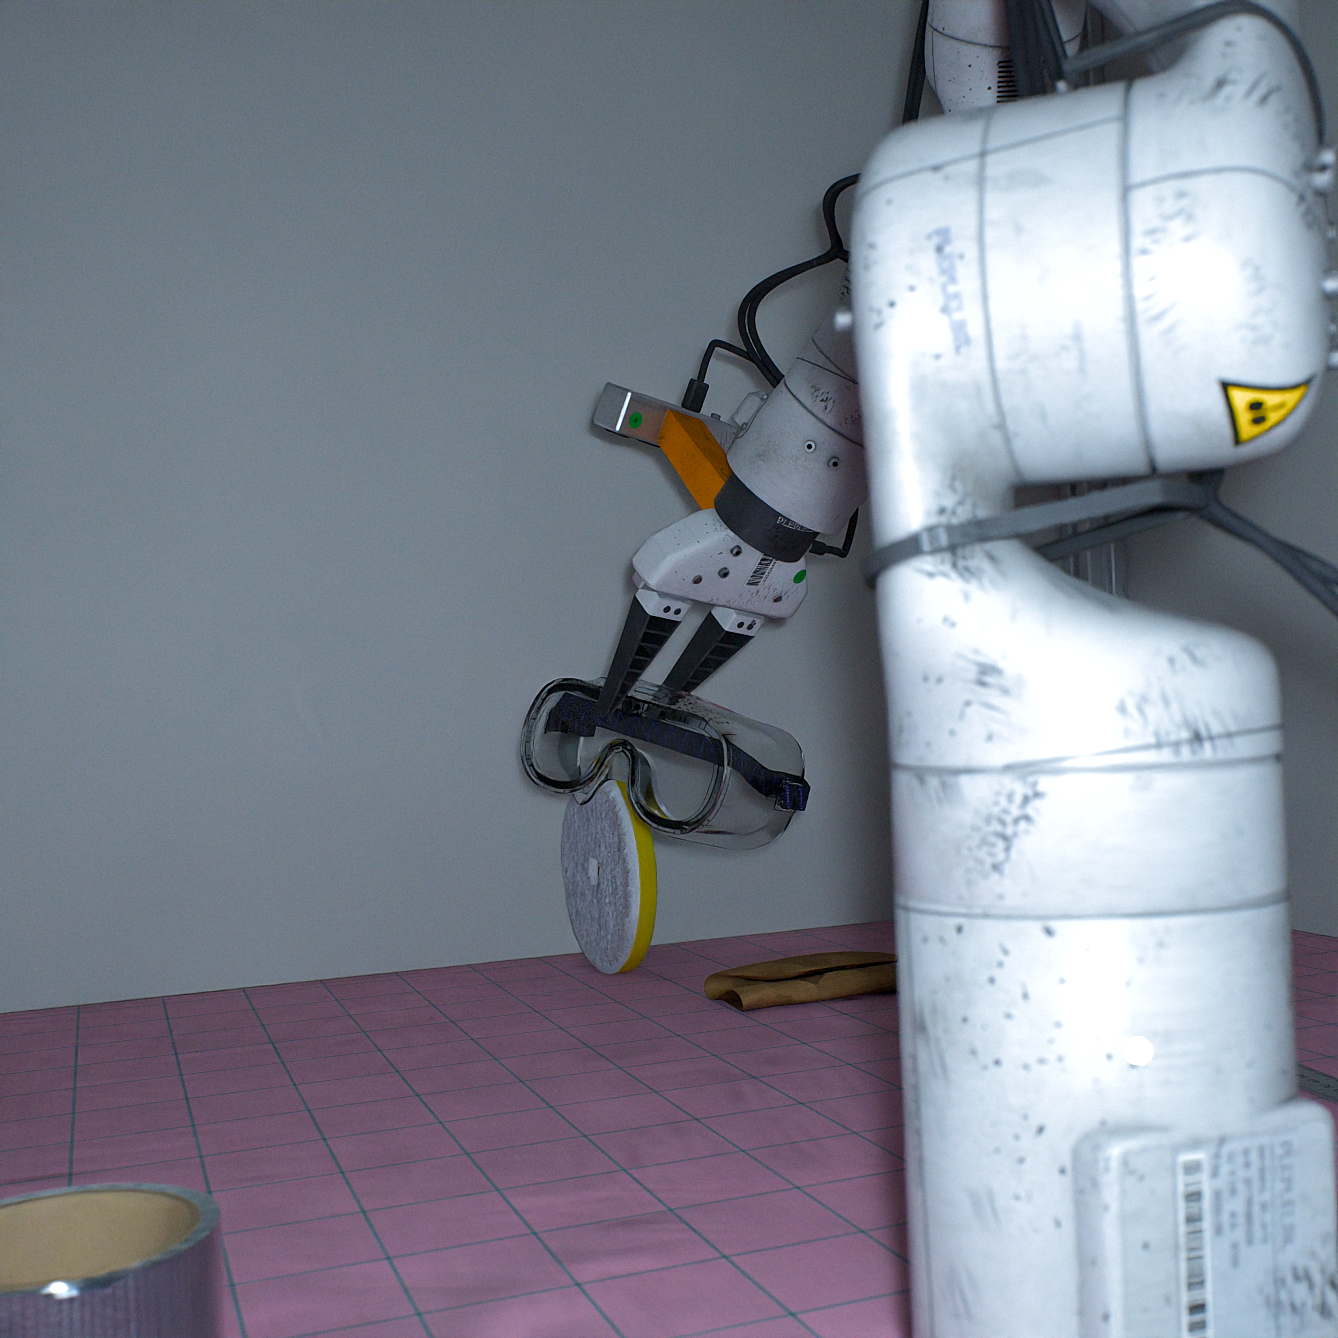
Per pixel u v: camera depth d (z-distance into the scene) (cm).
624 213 121.6
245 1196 63.0
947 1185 34.4
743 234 125.3
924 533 33.1
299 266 112.3
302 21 112.8
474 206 117.2
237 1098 78.8
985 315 33.3
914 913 35.3
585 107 120.6
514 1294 51.5
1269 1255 32.6
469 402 116.6
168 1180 65.5
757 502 79.8
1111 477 36.3
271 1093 79.5
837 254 77.4
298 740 111.3
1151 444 34.2
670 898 121.4
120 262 107.8
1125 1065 32.1
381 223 114.5
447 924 114.9
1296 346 31.9
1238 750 32.8
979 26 66.2
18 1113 77.6
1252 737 33.1
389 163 114.9
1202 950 32.3
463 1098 77.0
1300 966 102.1
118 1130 73.7
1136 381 33.1
